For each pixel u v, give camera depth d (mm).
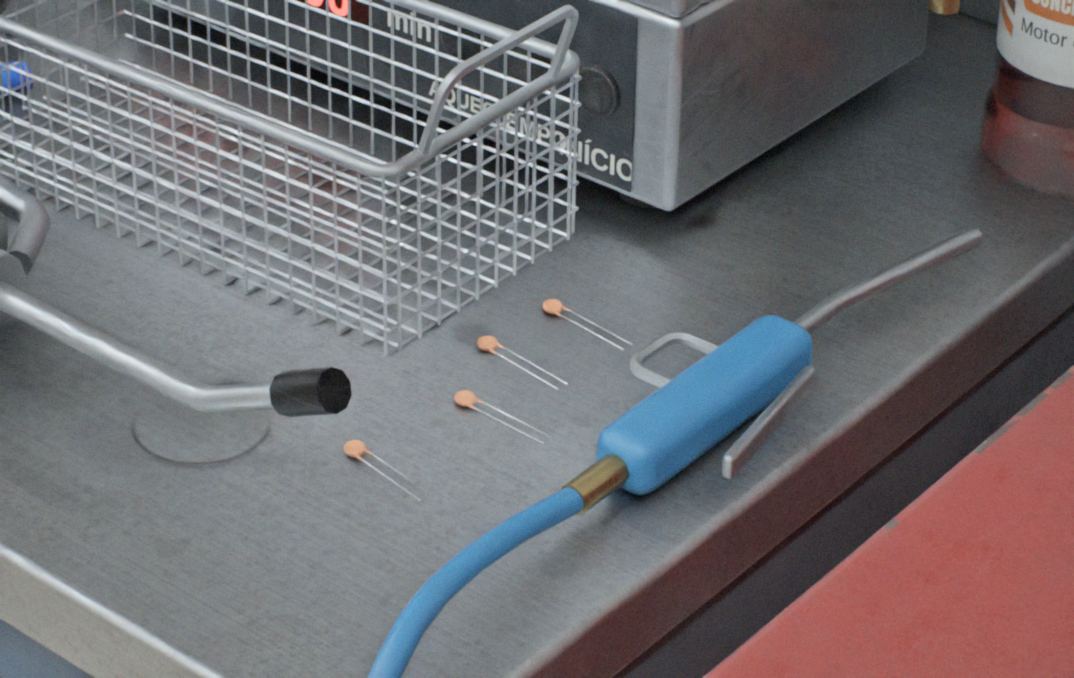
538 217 1108
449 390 996
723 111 1090
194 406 932
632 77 1066
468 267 1072
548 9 1081
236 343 1022
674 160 1074
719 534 931
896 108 1197
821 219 1110
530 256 1080
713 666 988
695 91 1067
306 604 885
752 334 988
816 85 1144
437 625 877
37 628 912
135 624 875
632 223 1104
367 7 1150
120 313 1039
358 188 984
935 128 1181
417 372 1006
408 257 1078
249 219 1097
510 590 894
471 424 977
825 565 1035
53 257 1075
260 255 1078
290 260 1026
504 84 1084
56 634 905
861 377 1008
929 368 1022
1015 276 1073
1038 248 1092
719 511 934
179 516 926
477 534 920
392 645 843
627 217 1109
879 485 1049
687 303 1051
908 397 1016
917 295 1059
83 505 931
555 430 975
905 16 1187
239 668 856
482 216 1033
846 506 1031
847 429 984
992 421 1118
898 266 1047
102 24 1259
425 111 1155
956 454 1100
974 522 812
